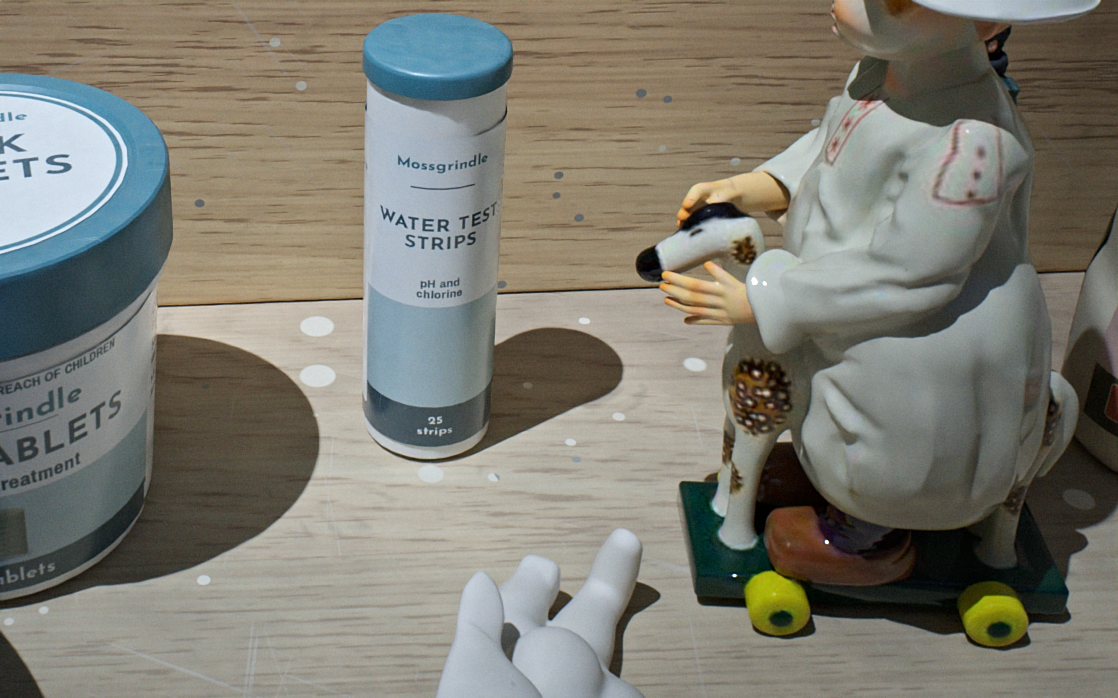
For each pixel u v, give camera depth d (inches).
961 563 12.81
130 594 13.11
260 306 16.80
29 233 11.75
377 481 14.32
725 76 15.89
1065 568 13.28
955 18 10.75
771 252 11.75
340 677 12.30
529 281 16.89
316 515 13.93
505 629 11.65
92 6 15.17
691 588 13.11
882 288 11.00
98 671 12.38
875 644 12.55
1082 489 14.14
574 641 11.14
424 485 14.27
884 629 12.69
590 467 14.47
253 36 15.41
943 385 11.09
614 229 16.65
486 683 10.41
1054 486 14.18
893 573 12.45
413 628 12.75
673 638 12.63
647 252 12.39
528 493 14.16
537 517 13.88
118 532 13.36
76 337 11.81
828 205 11.59
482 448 14.72
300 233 16.46
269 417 15.15
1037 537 13.07
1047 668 12.32
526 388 15.51
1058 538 13.59
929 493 11.45
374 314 14.10
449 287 13.63
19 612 12.94
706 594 12.83
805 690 12.15
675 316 16.57
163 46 15.40
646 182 16.40
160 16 15.26
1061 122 16.35
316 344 16.19
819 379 11.76
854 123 11.61
